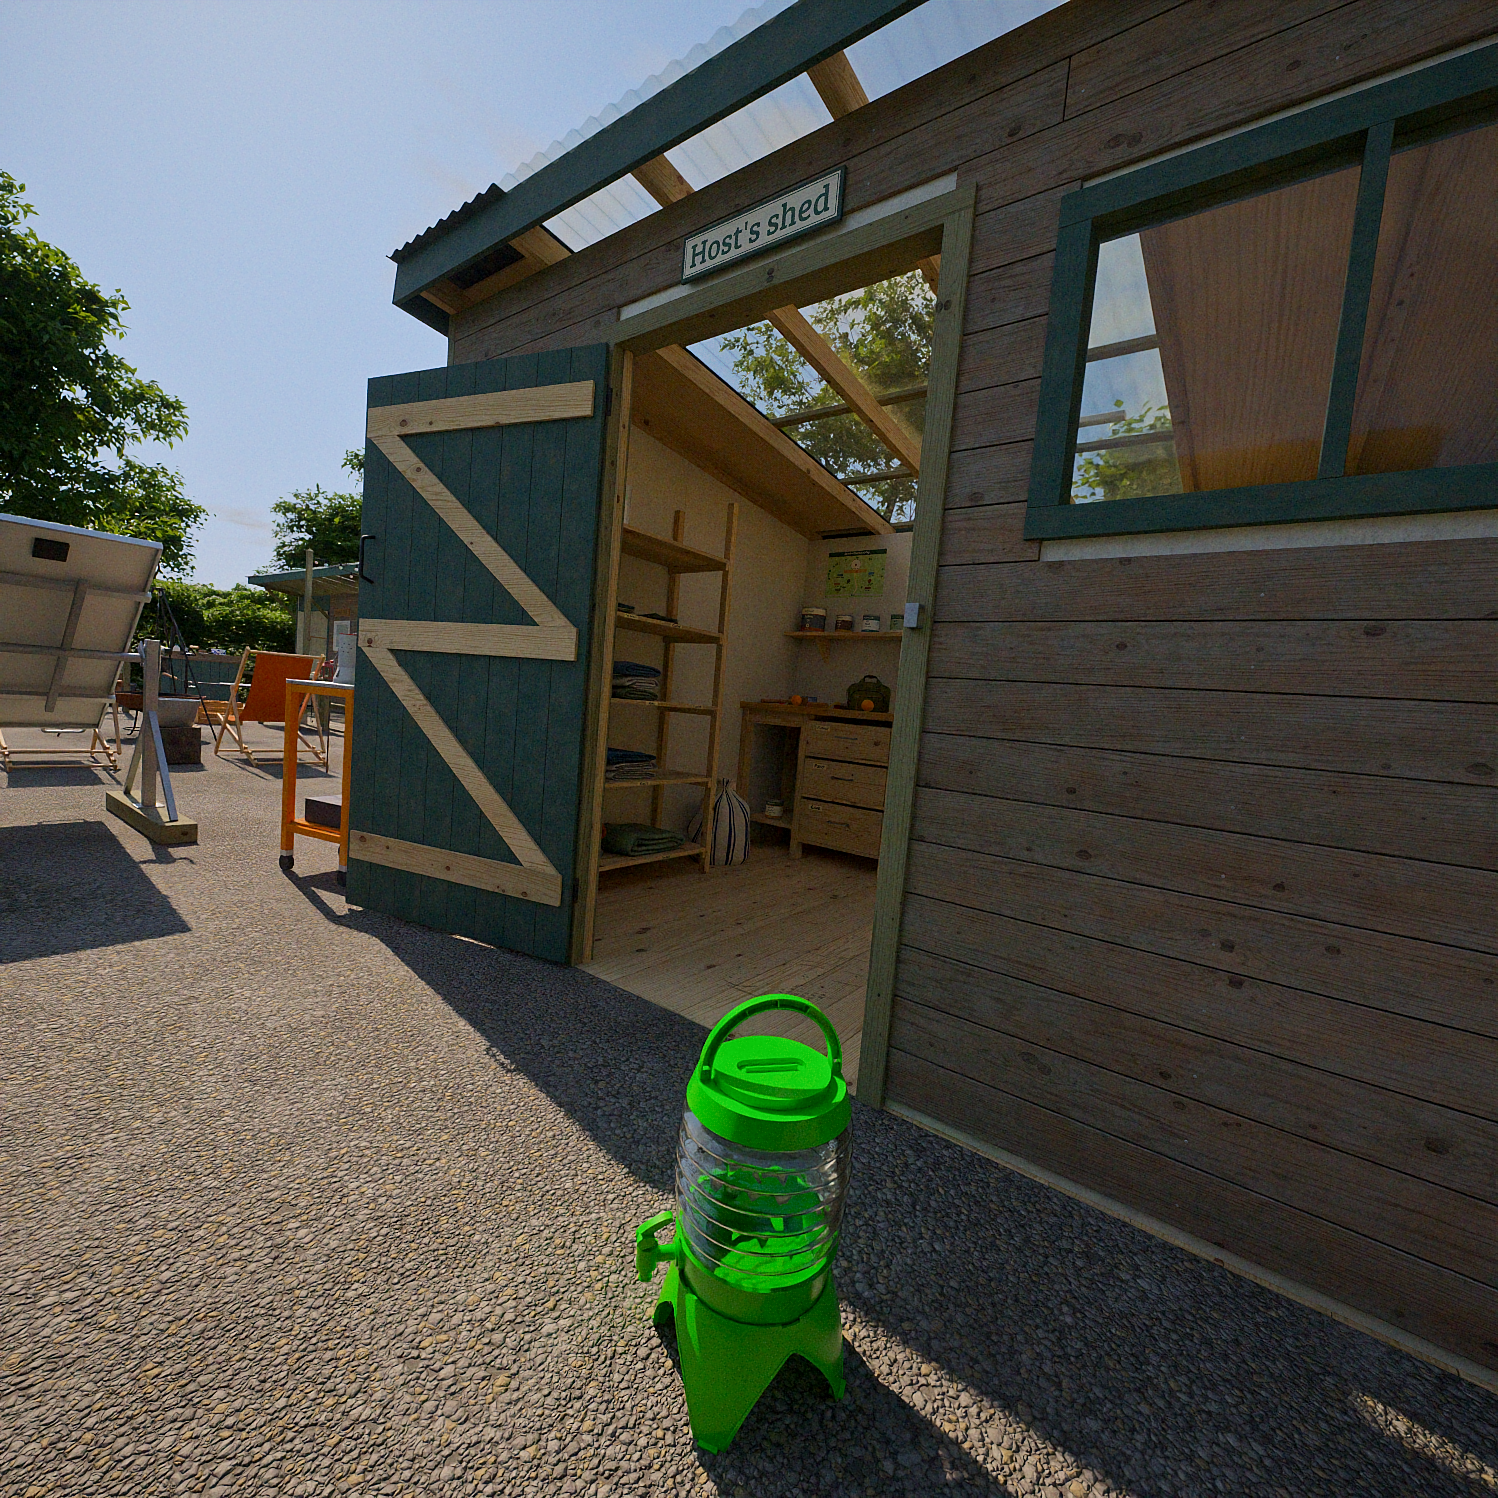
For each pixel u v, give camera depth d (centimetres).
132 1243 101.4
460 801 228.0
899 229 147.1
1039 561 133.0
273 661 592.0
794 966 231.7
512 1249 106.2
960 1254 112.9
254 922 230.6
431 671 231.2
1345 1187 105.5
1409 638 100.6
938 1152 139.1
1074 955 128.4
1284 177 112.3
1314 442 274.2
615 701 284.0
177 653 1016.2
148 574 310.5
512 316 234.0
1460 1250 98.0
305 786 499.0
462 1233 108.5
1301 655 108.1
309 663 614.2
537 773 215.0
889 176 149.8
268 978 190.5
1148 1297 107.5
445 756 228.2
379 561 238.9
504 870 219.8
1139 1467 82.3
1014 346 134.2
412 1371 86.3
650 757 313.4
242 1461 75.0
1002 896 136.3
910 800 146.6
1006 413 135.1
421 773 234.6
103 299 1875.2
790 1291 81.6
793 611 453.2
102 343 1743.8
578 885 213.6
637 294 197.3
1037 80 131.2
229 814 388.5
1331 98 106.4
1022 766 133.9
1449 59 97.0
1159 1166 120.3
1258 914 111.6
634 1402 84.8
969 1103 140.6
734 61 156.2
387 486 236.2
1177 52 117.5
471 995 190.7
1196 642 116.4
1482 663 96.1
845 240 155.0
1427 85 98.3
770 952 242.9
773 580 431.2
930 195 145.6
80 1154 118.3
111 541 289.9
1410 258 173.4
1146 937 121.2
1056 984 130.4
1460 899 97.7
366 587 241.8
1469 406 239.0
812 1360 83.2
